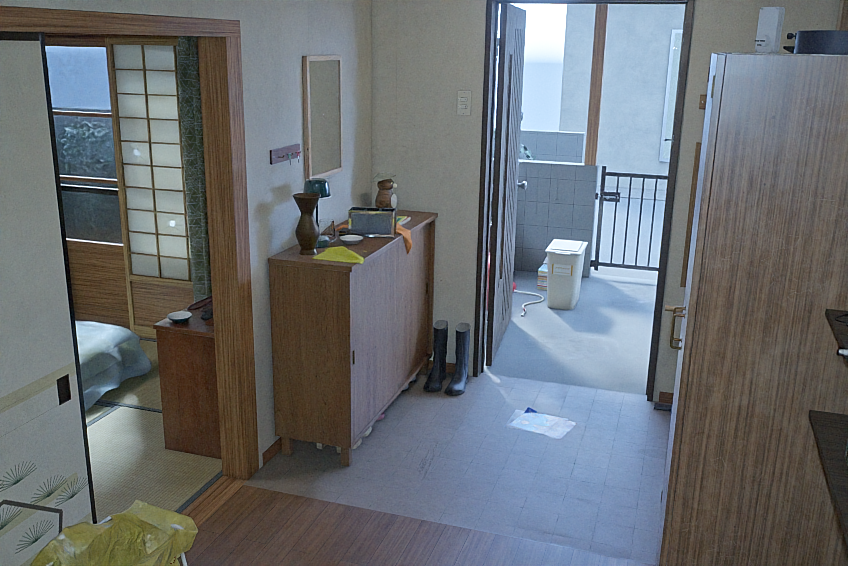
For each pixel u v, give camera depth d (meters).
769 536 2.156
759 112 1.895
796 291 1.974
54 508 2.488
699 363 2.092
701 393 2.111
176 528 2.428
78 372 2.526
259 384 3.590
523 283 6.614
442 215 4.549
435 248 4.614
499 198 4.602
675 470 2.187
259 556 3.051
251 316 3.459
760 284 1.995
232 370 3.444
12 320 2.253
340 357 3.546
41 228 2.320
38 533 2.434
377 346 3.861
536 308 5.991
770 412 2.069
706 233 2.002
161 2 2.670
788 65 1.852
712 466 2.153
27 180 2.252
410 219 4.343
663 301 4.300
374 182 4.621
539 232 6.851
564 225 6.771
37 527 2.428
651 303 6.160
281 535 3.183
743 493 2.146
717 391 2.096
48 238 2.350
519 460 3.793
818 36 1.957
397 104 4.460
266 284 3.556
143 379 4.616
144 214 5.047
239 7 3.121
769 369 2.042
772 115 1.889
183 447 3.801
